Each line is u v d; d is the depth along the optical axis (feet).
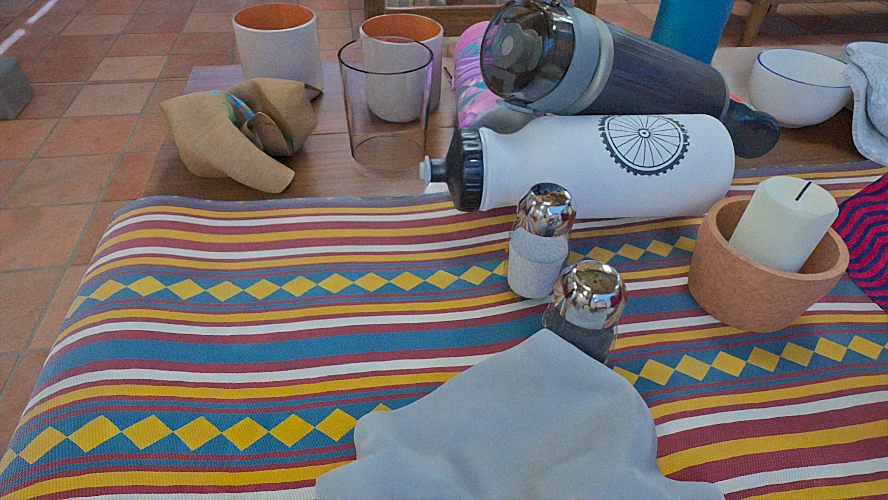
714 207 1.129
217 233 1.294
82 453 0.857
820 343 1.114
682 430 0.953
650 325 1.134
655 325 1.135
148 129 6.366
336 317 1.120
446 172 1.204
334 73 2.010
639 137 1.160
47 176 5.592
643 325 1.133
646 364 1.058
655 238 1.349
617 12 10.124
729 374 1.047
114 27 8.702
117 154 5.961
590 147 1.143
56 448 0.860
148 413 0.921
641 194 1.177
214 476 0.862
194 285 1.162
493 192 1.170
